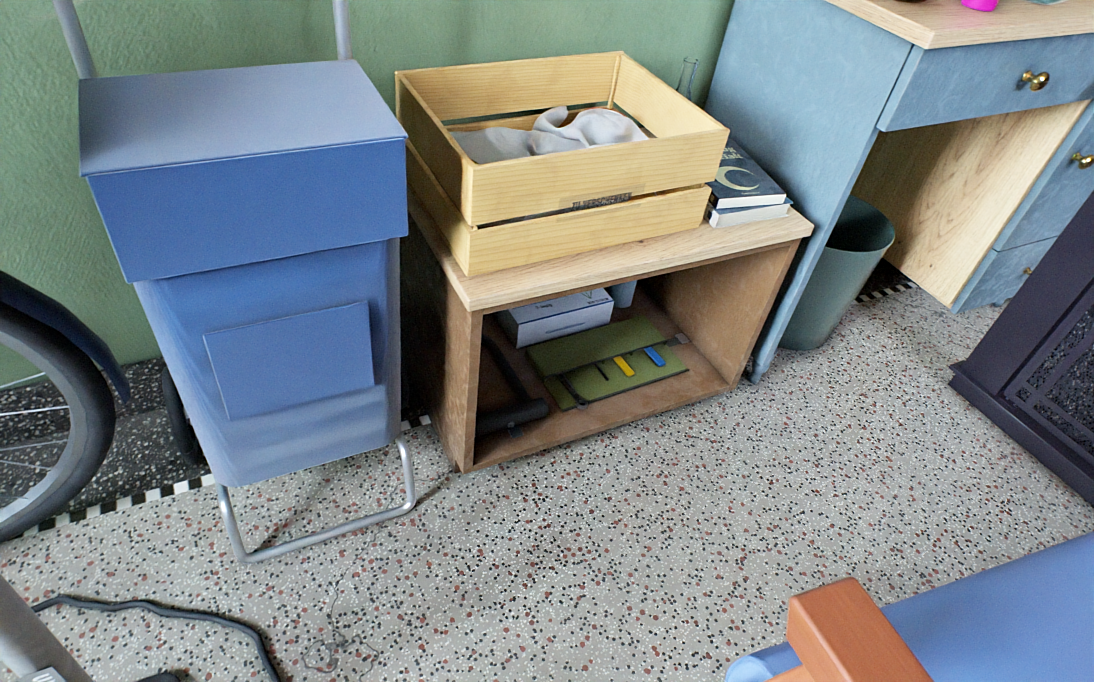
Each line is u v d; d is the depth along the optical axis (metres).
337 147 0.736
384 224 0.824
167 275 0.749
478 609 1.085
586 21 1.166
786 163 1.228
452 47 1.097
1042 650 0.594
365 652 1.021
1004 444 1.456
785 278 1.294
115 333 1.179
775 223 1.139
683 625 1.098
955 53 0.990
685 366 1.434
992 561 1.241
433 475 1.261
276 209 0.752
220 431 0.956
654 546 1.197
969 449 1.436
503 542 1.175
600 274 0.999
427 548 1.153
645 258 1.030
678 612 1.113
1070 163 1.357
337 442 1.077
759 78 1.240
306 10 0.972
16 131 0.920
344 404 1.025
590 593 1.122
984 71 1.047
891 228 1.479
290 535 1.147
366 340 0.942
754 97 1.261
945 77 1.017
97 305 1.131
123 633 1.008
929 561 1.228
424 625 1.058
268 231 0.765
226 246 0.756
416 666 1.013
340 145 0.738
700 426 1.411
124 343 1.199
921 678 0.393
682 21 1.247
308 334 0.893
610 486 1.281
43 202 0.992
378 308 0.926
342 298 0.889
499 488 1.254
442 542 1.164
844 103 1.091
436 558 1.142
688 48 1.292
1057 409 1.378
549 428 1.280
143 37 0.910
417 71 1.034
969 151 1.479
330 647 1.021
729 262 1.325
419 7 1.035
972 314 1.784
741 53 1.266
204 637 1.014
